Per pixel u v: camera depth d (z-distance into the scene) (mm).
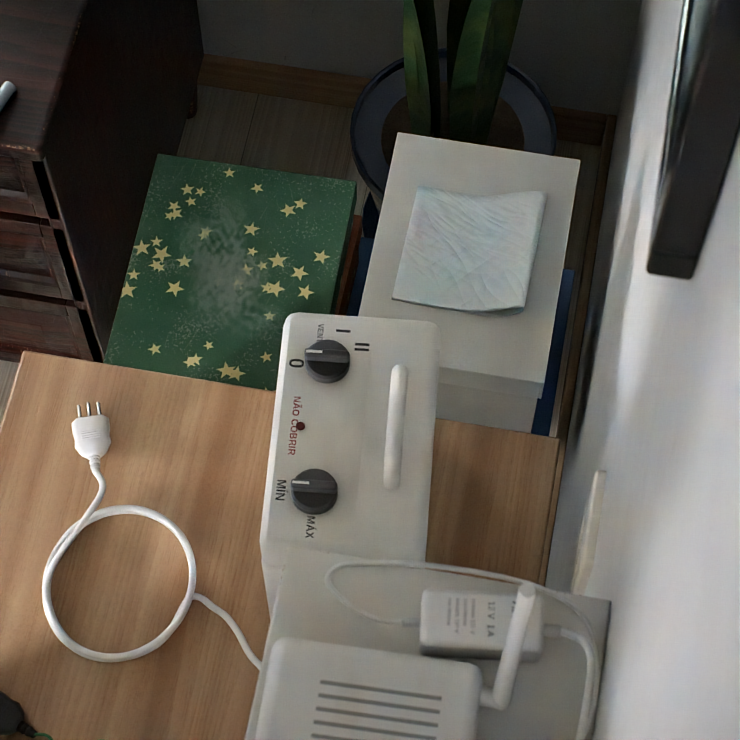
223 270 2135
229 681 1700
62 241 2155
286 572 1135
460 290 2017
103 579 1743
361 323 1588
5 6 1998
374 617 1117
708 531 681
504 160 2095
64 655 1710
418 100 2387
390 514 1511
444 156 2097
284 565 1137
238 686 1698
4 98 1930
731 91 787
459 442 1807
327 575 1131
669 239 903
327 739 1055
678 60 969
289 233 2157
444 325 2002
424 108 2388
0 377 2633
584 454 1890
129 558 1752
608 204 2475
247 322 2105
